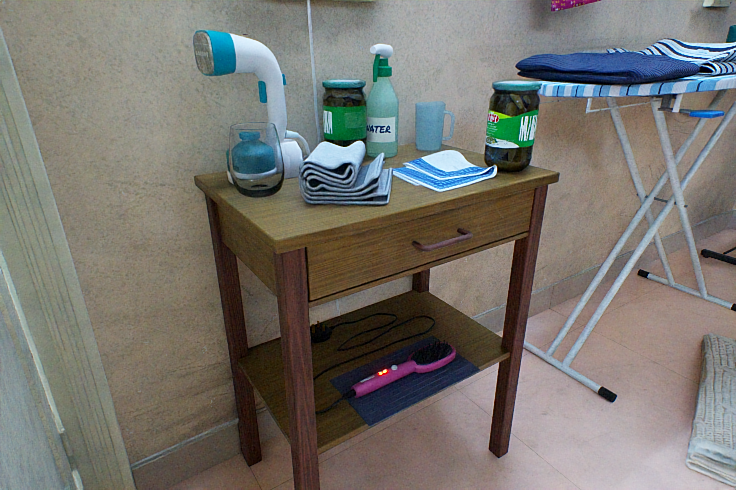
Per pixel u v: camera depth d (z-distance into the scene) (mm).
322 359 1019
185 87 841
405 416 1293
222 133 903
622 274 1469
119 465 1004
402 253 747
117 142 811
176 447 1077
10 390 566
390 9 1015
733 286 1960
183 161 881
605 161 1690
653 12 1544
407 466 1144
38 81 727
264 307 1089
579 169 1617
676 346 1585
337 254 675
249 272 1036
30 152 739
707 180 2221
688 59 1365
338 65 990
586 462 1157
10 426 508
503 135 855
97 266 860
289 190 794
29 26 702
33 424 664
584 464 1152
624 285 1969
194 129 873
